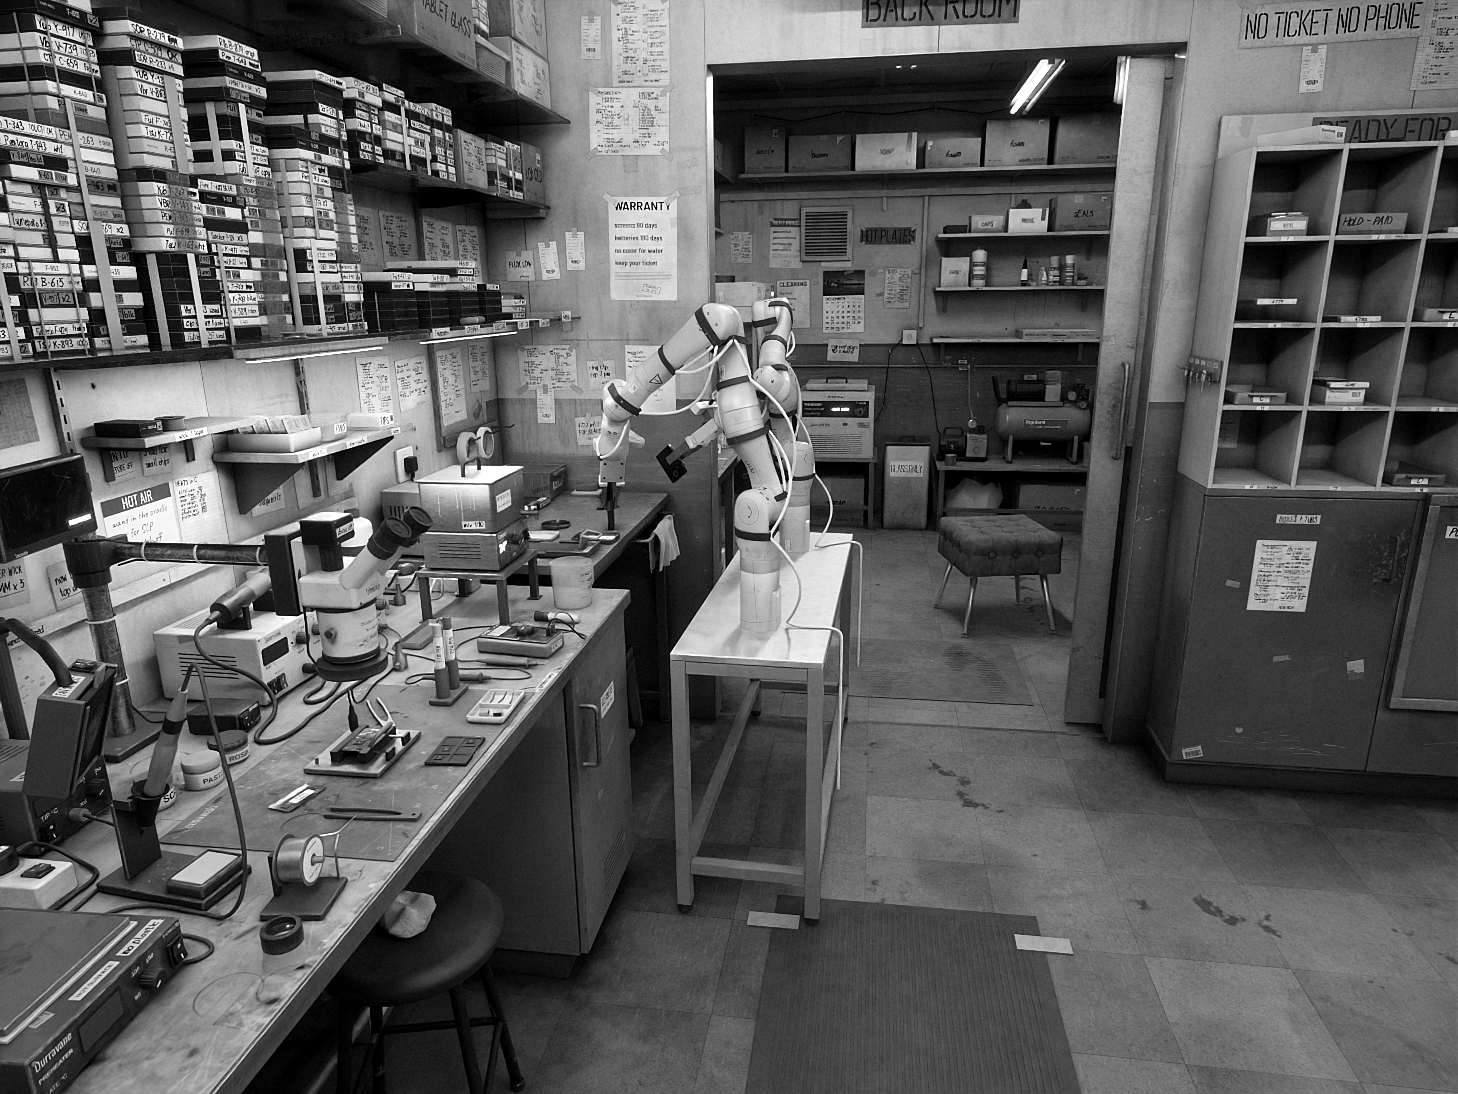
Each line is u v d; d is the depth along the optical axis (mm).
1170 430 2737
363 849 1151
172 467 1622
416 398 2479
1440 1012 1890
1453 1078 1732
